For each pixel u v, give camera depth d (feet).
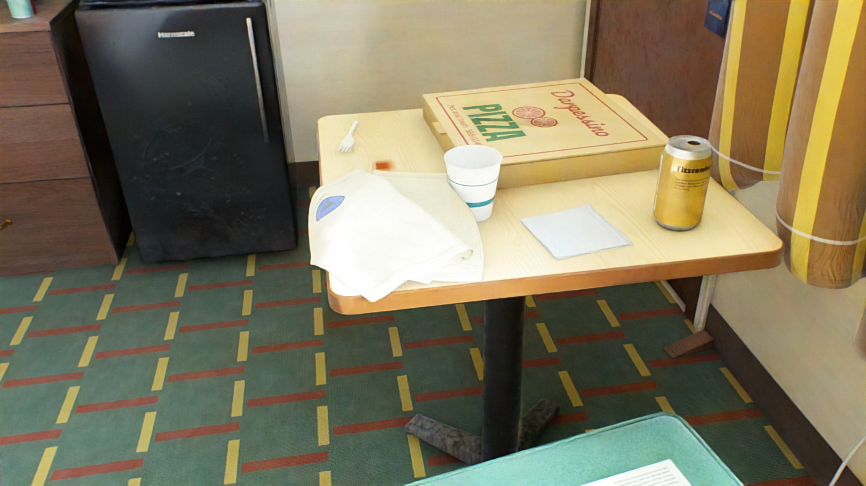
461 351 6.355
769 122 3.732
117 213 7.770
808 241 3.288
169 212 7.151
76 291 7.250
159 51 6.387
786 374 5.362
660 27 6.770
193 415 5.766
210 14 6.301
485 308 4.429
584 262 3.206
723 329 6.151
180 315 6.879
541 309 6.849
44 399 5.962
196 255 7.432
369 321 6.742
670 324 6.626
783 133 3.731
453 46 8.527
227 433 5.595
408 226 3.373
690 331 6.537
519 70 8.802
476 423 5.629
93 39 6.257
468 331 6.589
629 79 7.551
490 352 4.531
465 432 5.329
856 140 3.018
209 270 7.523
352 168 4.058
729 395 5.847
